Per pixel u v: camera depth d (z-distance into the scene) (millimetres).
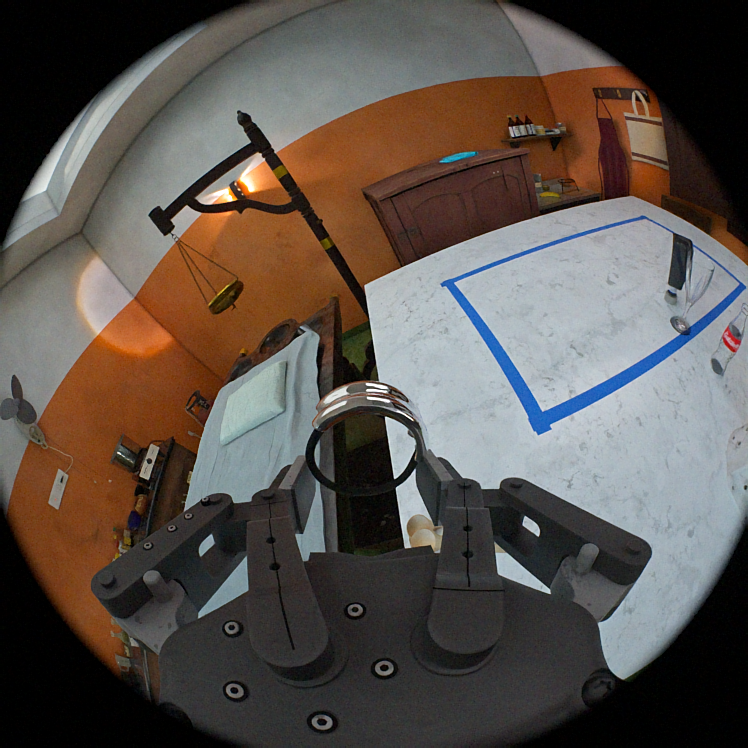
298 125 1076
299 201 988
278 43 490
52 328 747
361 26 465
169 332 2069
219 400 1180
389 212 855
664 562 114
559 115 878
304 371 922
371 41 591
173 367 2026
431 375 550
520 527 69
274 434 780
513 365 465
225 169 746
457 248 878
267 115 963
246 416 846
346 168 1378
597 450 288
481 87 871
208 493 739
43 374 644
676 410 221
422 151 1318
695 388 204
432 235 950
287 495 81
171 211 729
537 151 1231
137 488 1216
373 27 478
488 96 925
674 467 183
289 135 1121
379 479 1134
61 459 666
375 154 1320
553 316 484
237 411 903
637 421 266
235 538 63
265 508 66
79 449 848
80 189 531
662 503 170
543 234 700
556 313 484
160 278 1645
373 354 1762
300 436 706
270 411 820
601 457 278
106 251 1230
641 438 248
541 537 53
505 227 840
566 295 498
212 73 531
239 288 1074
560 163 1271
